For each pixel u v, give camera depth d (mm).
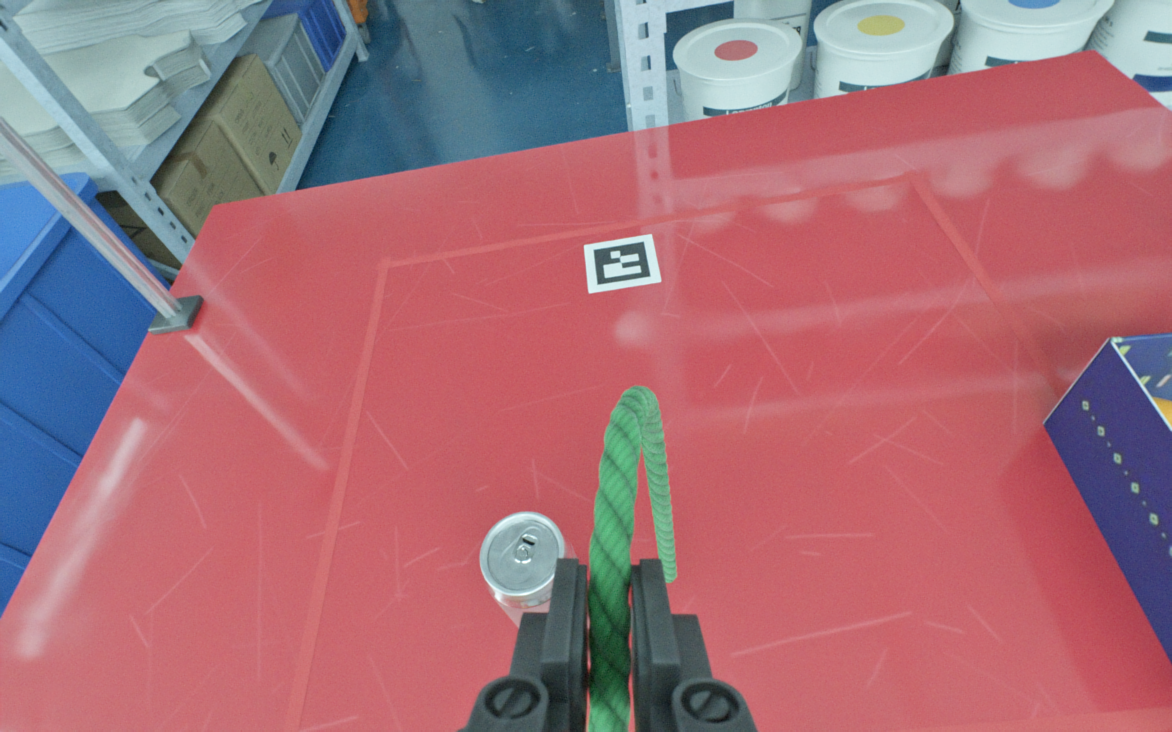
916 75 1064
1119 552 502
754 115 981
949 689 471
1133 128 821
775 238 802
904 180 831
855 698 477
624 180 931
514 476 647
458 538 614
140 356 861
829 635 507
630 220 872
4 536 1216
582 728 113
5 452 1235
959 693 468
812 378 662
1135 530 482
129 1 1944
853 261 756
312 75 2765
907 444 598
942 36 1021
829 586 530
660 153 959
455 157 2558
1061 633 481
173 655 587
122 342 1547
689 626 130
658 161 947
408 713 522
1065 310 663
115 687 576
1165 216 721
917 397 628
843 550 547
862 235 781
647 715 110
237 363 821
